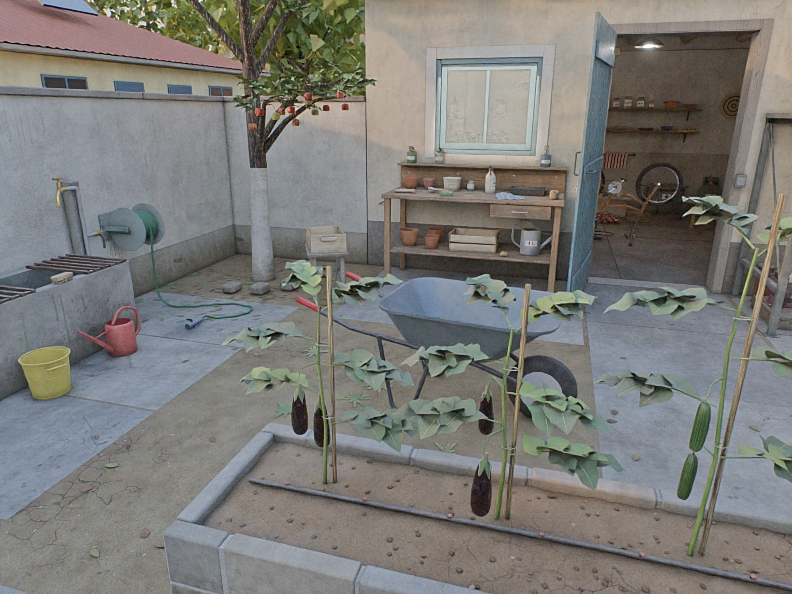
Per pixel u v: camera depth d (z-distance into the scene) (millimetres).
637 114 8190
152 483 2269
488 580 1406
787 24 4030
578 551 1501
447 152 4997
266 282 4943
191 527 1536
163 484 2263
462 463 1821
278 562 1421
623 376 1493
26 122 3481
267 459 1890
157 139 4618
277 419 2746
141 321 4012
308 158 5377
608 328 3923
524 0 4457
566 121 4636
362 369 1571
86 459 2422
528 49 4548
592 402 2920
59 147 3726
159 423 2705
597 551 1504
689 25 4192
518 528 1584
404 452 1872
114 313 3618
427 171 5057
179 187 4941
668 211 8464
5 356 2911
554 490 1742
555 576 1423
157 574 1824
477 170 4929
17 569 1841
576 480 1736
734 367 3330
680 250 6172
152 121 4543
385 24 4809
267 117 5370
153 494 2204
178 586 1564
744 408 2867
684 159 8194
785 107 4183
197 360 3388
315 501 1691
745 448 1391
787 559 1479
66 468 2360
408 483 1780
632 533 1568
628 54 7994
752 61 4195
